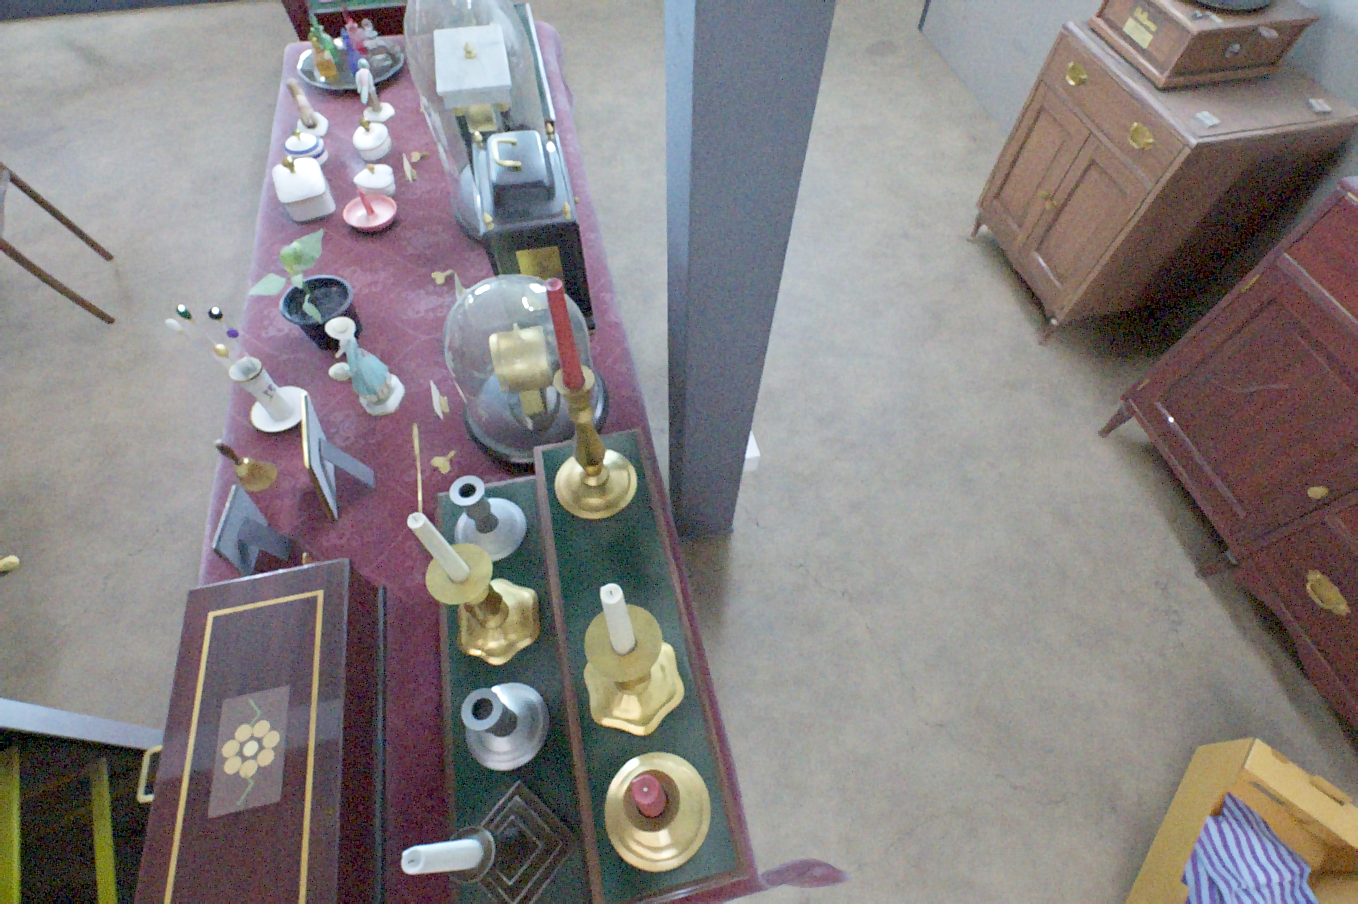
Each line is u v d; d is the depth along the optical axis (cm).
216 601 78.3
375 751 79.2
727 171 80.0
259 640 75.8
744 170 80.4
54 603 166.7
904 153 276.8
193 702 72.2
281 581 79.8
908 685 160.0
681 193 86.7
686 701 73.4
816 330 221.9
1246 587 161.2
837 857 140.5
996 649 165.1
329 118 153.8
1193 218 177.4
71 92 288.9
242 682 73.3
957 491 189.4
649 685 71.7
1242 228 186.6
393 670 87.0
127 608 166.4
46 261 232.4
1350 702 142.1
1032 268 214.7
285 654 75.0
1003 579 175.2
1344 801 133.0
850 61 315.8
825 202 258.4
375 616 87.5
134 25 320.8
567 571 81.4
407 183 141.6
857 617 168.9
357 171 143.4
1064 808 146.4
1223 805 146.6
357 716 76.2
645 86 300.5
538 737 77.4
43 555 173.6
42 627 163.4
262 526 91.5
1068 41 183.3
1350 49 161.8
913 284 234.7
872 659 163.2
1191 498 189.7
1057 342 221.1
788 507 185.6
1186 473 171.1
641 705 71.1
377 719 81.7
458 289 121.0
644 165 268.9
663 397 205.5
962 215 255.8
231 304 223.0
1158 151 163.1
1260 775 135.0
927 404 206.0
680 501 159.3
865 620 168.5
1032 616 169.9
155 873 63.7
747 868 65.4
